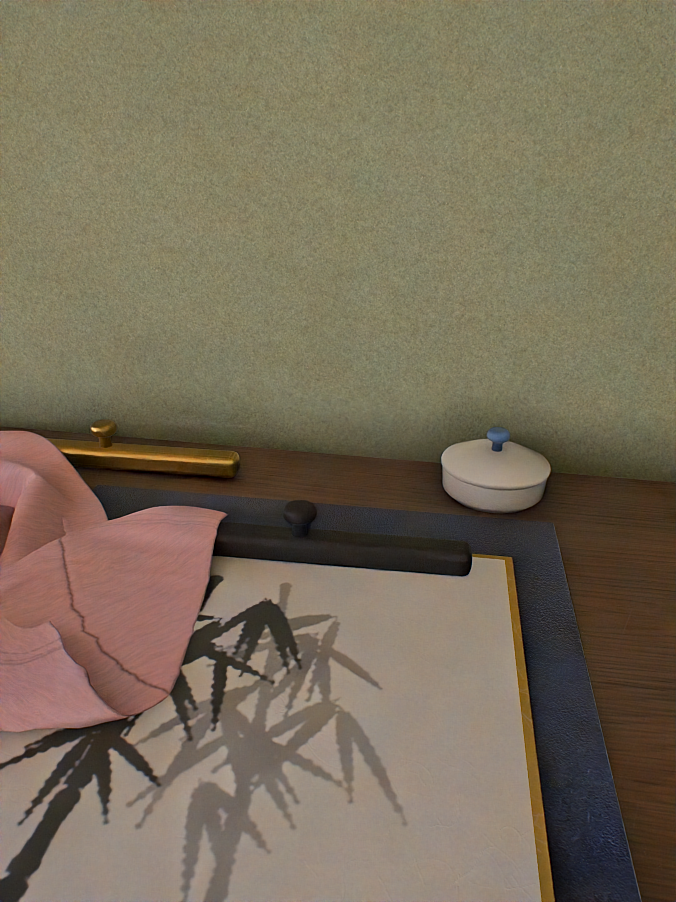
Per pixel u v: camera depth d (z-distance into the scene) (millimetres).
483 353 557
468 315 547
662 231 502
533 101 482
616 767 312
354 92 496
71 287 586
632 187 494
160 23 497
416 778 298
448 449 534
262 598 403
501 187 507
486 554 452
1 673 334
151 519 439
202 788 292
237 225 546
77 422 637
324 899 252
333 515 491
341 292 554
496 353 555
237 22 490
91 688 311
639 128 479
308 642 371
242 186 533
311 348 576
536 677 356
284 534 431
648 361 540
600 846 275
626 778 307
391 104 496
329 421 600
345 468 561
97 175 546
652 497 527
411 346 563
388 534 471
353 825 278
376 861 265
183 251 560
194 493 515
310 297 560
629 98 473
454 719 327
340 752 309
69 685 314
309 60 493
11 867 261
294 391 594
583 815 287
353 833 275
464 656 364
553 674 358
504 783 296
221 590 409
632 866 269
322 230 538
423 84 488
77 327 600
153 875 259
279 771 300
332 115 504
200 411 614
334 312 562
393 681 347
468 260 530
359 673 352
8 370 627
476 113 490
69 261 578
